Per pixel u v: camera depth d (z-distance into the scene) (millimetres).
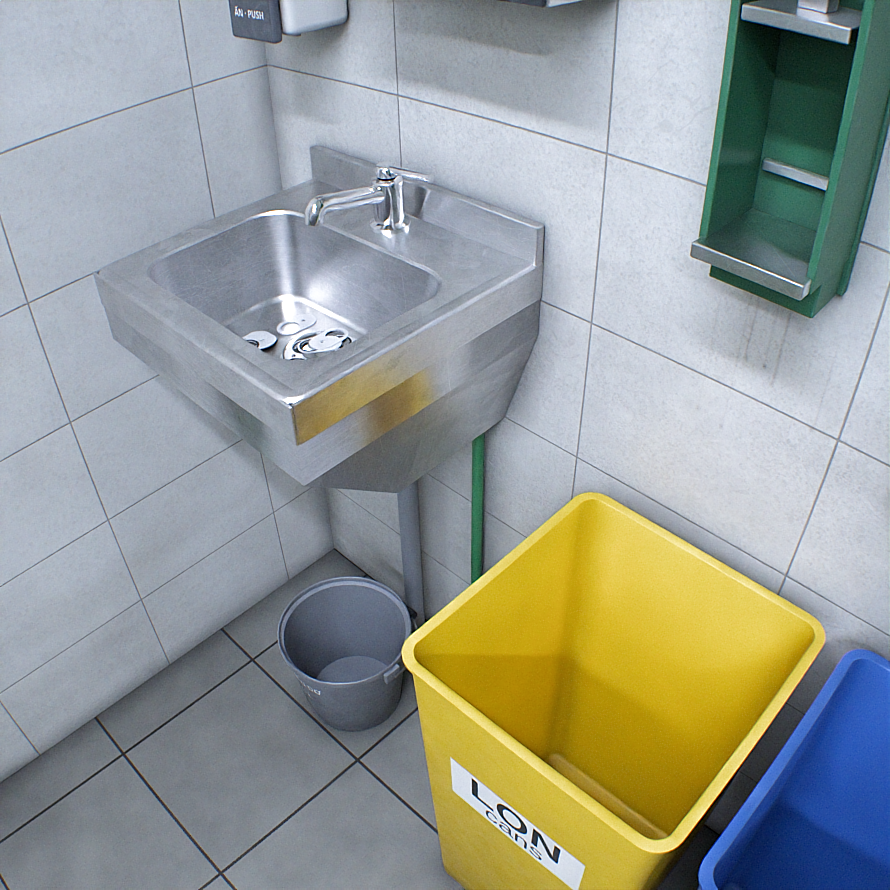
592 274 872
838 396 722
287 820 1269
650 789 1186
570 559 1025
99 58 914
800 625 831
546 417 1043
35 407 1072
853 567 797
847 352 693
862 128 526
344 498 1583
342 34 957
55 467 1138
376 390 799
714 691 980
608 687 1142
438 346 841
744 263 605
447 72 872
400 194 958
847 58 554
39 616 1228
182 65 1001
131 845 1228
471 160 915
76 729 1396
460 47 840
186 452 1317
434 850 1226
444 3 823
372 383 790
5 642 1197
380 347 786
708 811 935
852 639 840
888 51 505
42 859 1200
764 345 757
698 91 674
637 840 654
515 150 861
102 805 1282
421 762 1350
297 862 1213
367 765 1347
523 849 878
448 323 835
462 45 837
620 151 767
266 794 1306
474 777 861
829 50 561
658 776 1155
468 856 1053
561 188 843
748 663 915
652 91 707
